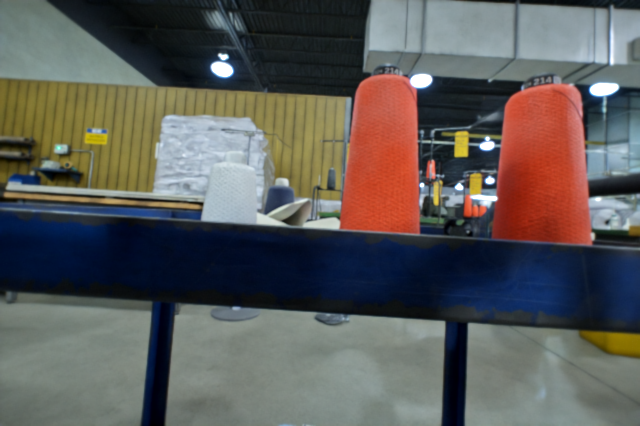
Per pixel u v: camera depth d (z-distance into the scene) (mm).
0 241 186
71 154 4635
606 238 2148
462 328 655
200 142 3483
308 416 1016
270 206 521
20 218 186
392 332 1829
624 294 180
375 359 1461
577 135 291
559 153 288
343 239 184
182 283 183
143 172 4607
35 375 1152
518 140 312
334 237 184
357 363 1409
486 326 2047
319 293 182
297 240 184
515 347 1717
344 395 1149
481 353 1607
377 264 182
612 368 1526
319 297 182
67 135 4654
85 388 1092
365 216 286
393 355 1517
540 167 293
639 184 359
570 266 181
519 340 1829
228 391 1128
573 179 284
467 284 181
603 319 179
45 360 1264
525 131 307
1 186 3977
